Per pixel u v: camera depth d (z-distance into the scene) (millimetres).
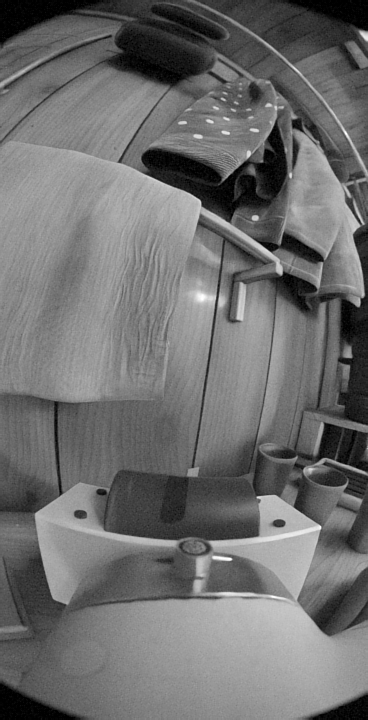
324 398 665
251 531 65
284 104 181
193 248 302
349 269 354
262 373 422
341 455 1035
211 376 343
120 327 170
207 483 84
